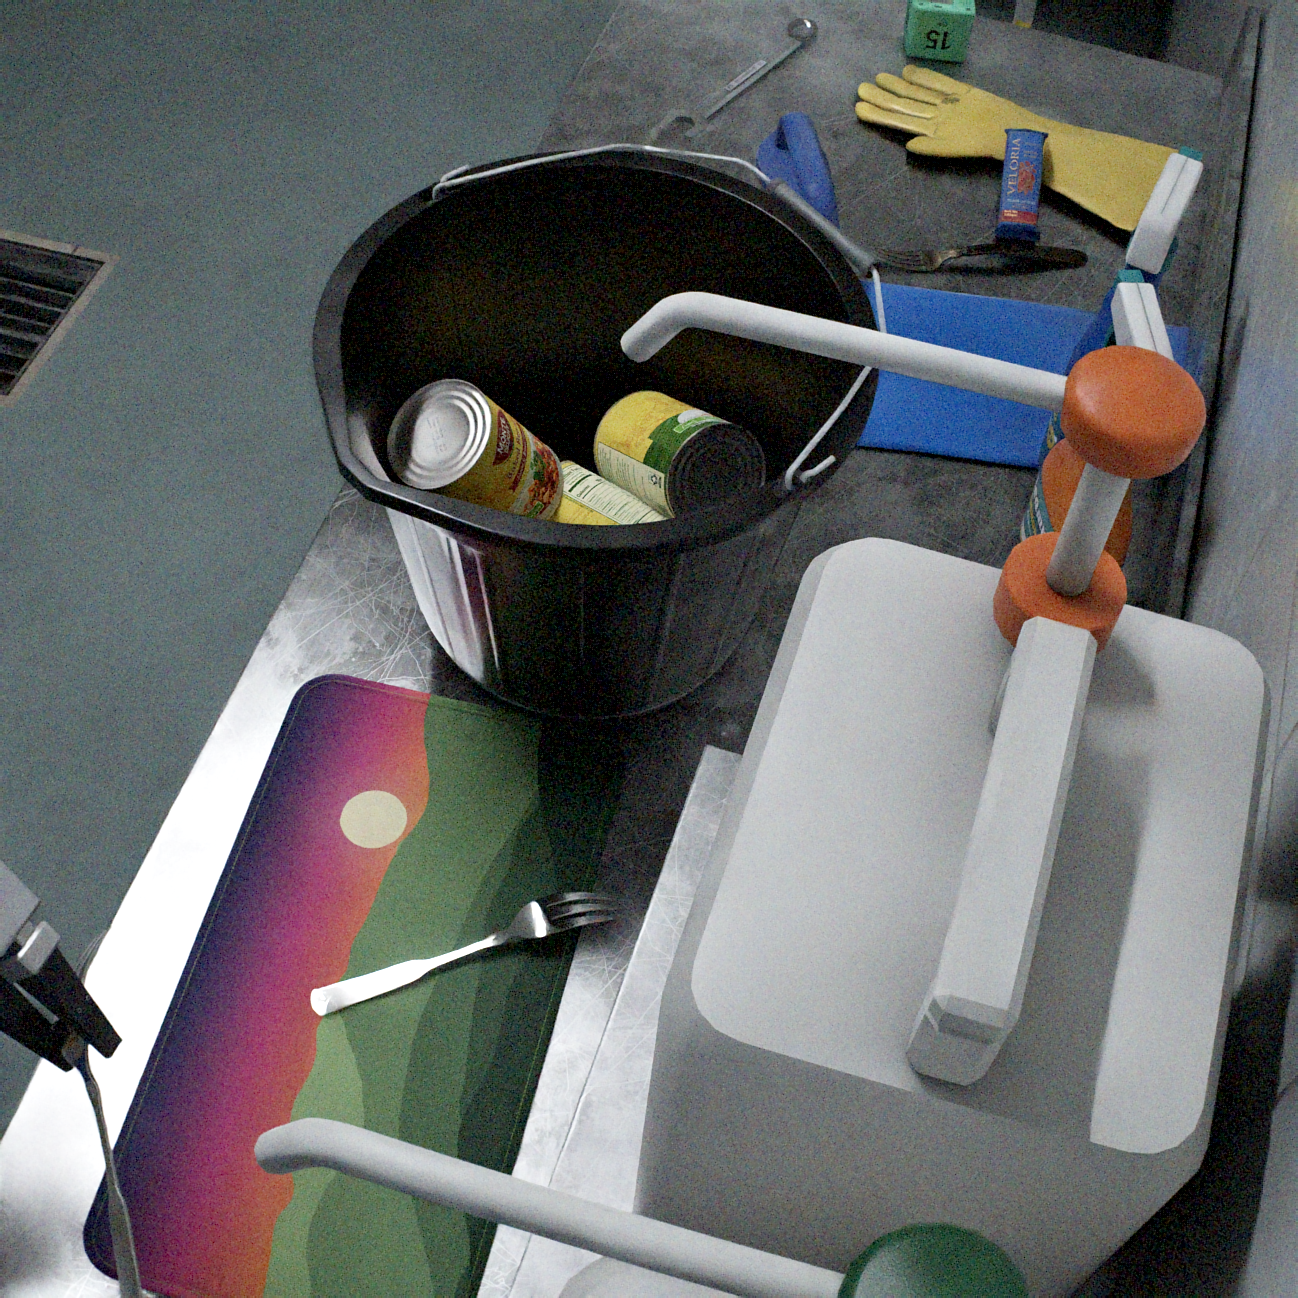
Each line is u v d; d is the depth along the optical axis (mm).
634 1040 839
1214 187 1511
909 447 1343
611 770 1167
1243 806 622
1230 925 594
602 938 1099
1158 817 613
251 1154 1003
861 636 652
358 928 1092
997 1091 555
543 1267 773
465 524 945
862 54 1638
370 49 2965
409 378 1151
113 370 2502
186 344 2537
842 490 1319
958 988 512
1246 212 1377
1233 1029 713
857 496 1316
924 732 629
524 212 1136
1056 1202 576
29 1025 752
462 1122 1023
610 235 1159
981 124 1563
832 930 583
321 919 1094
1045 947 582
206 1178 993
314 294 2607
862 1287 382
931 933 583
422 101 2885
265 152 2794
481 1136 1018
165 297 2592
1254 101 1499
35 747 2133
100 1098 741
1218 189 1476
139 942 1080
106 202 2712
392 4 3046
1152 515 1321
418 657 1214
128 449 2416
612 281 1187
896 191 1522
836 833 604
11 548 2308
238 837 1124
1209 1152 688
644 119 1562
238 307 2585
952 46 1623
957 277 1462
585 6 3064
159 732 2155
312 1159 409
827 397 1081
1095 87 1631
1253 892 751
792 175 1472
